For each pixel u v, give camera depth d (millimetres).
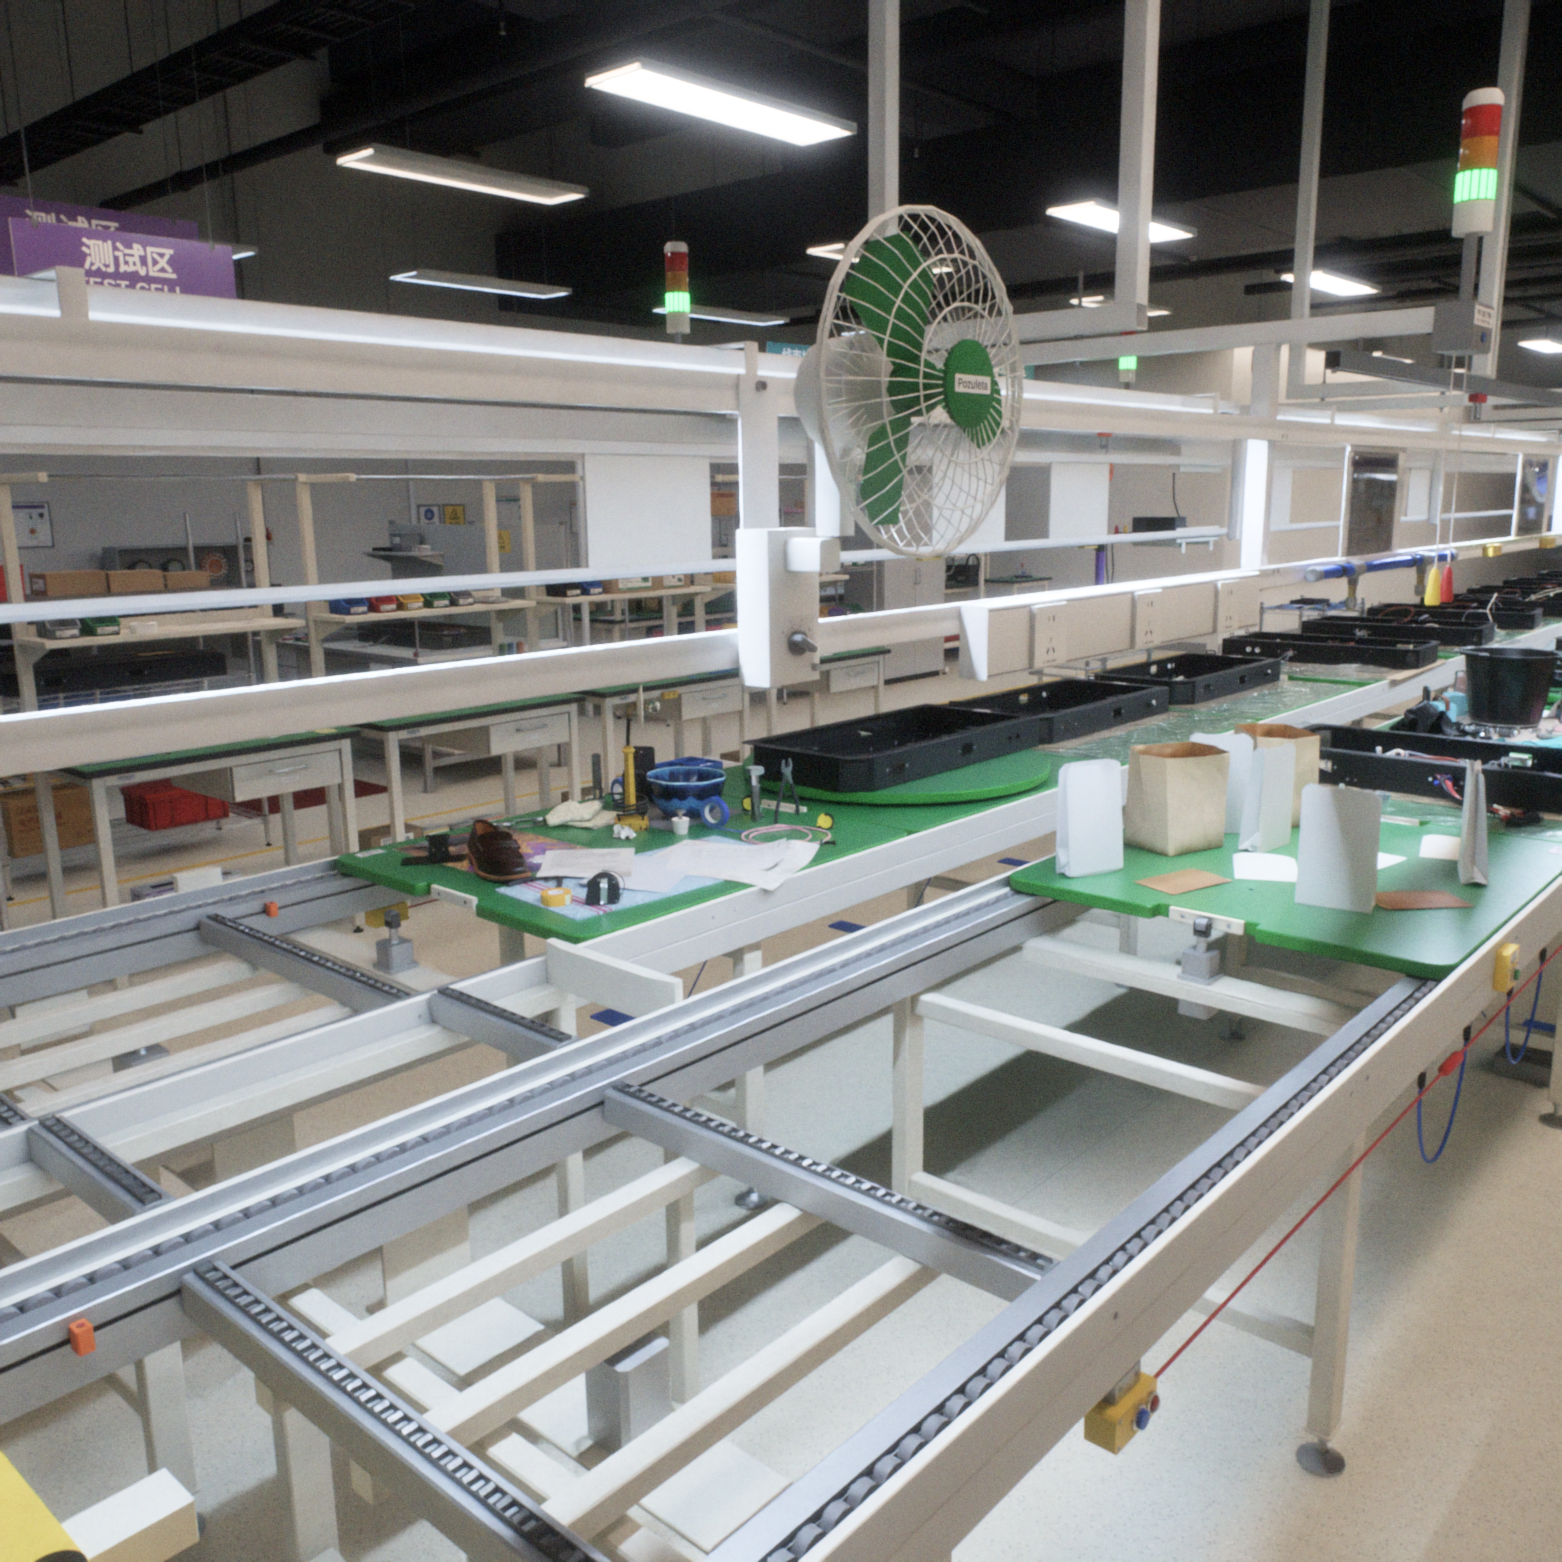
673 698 6409
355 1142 1863
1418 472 6842
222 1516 2235
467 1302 1661
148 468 10001
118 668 5948
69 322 949
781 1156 1855
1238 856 3160
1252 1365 2589
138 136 9651
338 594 2425
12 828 5768
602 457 2851
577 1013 4387
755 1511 1520
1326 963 4768
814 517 3340
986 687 11555
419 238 11426
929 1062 3980
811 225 9643
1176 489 13711
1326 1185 2209
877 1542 1173
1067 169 8280
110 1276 1588
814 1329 1566
